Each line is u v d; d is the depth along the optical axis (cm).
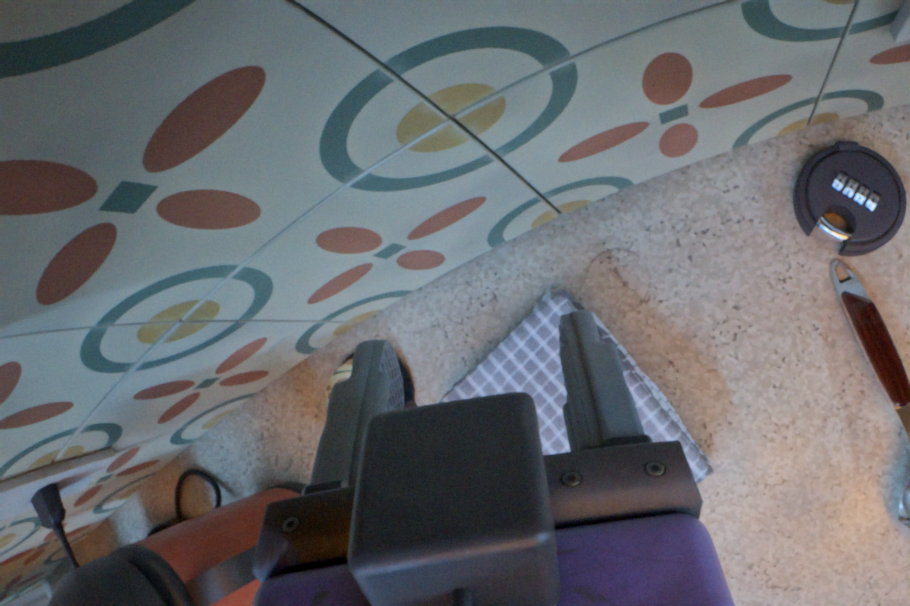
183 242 17.9
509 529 8.0
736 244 37.0
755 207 35.6
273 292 28.1
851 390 40.1
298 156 16.9
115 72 7.6
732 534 46.2
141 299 19.9
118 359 23.8
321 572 10.0
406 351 43.5
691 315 39.6
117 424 32.1
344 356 44.2
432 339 42.8
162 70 8.7
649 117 25.5
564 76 19.0
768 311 38.7
